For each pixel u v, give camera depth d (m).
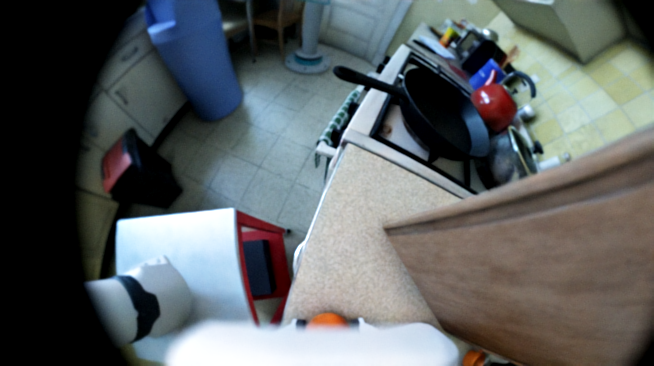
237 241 0.261
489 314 0.104
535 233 0.058
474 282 0.108
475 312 0.119
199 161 0.727
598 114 0.206
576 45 0.188
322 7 0.810
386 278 0.196
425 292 0.192
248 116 0.973
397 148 0.280
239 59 1.028
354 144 0.253
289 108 1.146
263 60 1.152
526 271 0.067
